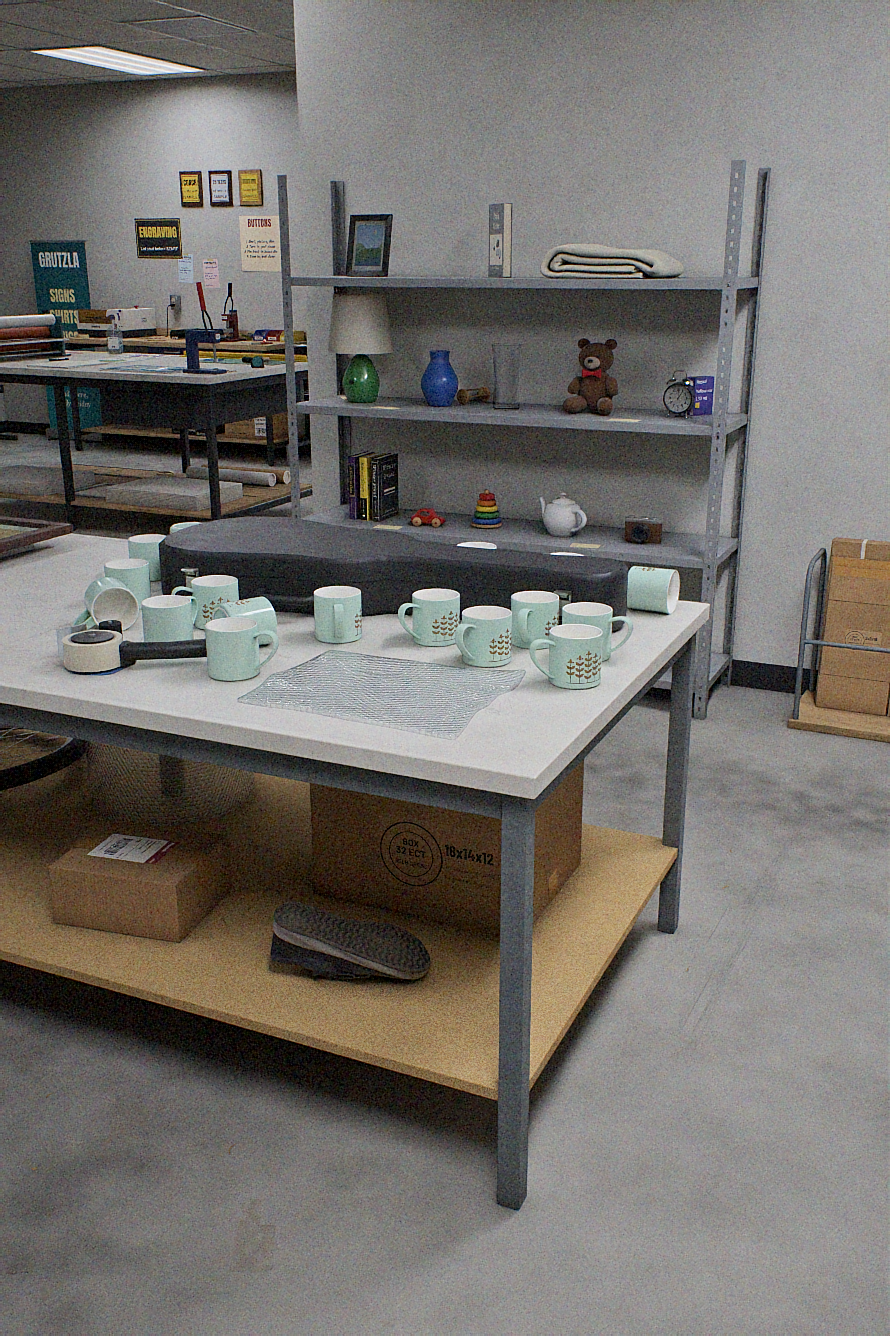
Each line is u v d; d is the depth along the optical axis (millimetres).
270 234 9579
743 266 4157
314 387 4956
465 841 2430
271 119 9310
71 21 7298
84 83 9880
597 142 4239
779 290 4132
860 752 3966
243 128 9425
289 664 2291
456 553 2596
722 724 4203
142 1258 1970
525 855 1860
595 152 4251
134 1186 2120
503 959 1929
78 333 9979
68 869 2462
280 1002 2245
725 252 3784
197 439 9685
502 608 2315
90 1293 1906
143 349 10368
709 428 3957
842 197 3977
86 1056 2461
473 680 2204
